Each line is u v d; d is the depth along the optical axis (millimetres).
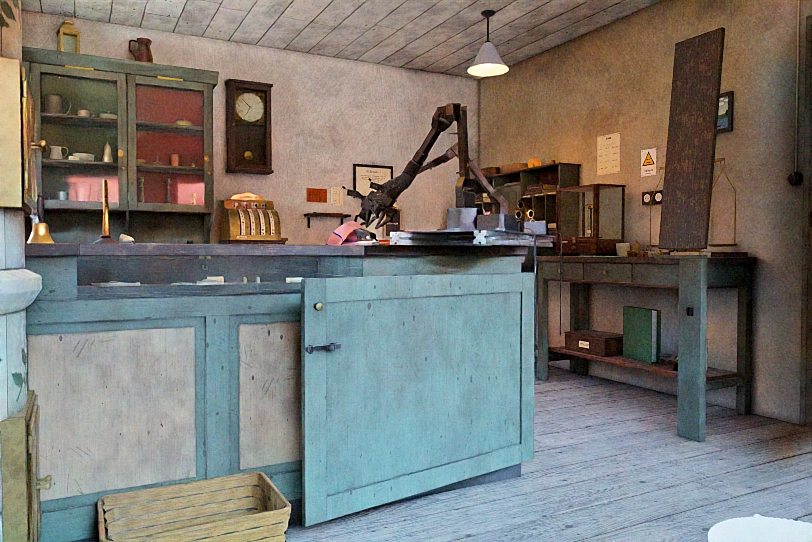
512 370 2326
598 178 4417
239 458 1955
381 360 1964
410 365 2034
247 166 4624
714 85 2923
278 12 4113
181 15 4163
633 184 4140
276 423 2004
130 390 1805
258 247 1946
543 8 4045
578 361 4516
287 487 2020
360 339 1914
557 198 4359
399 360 2006
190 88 4278
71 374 1735
